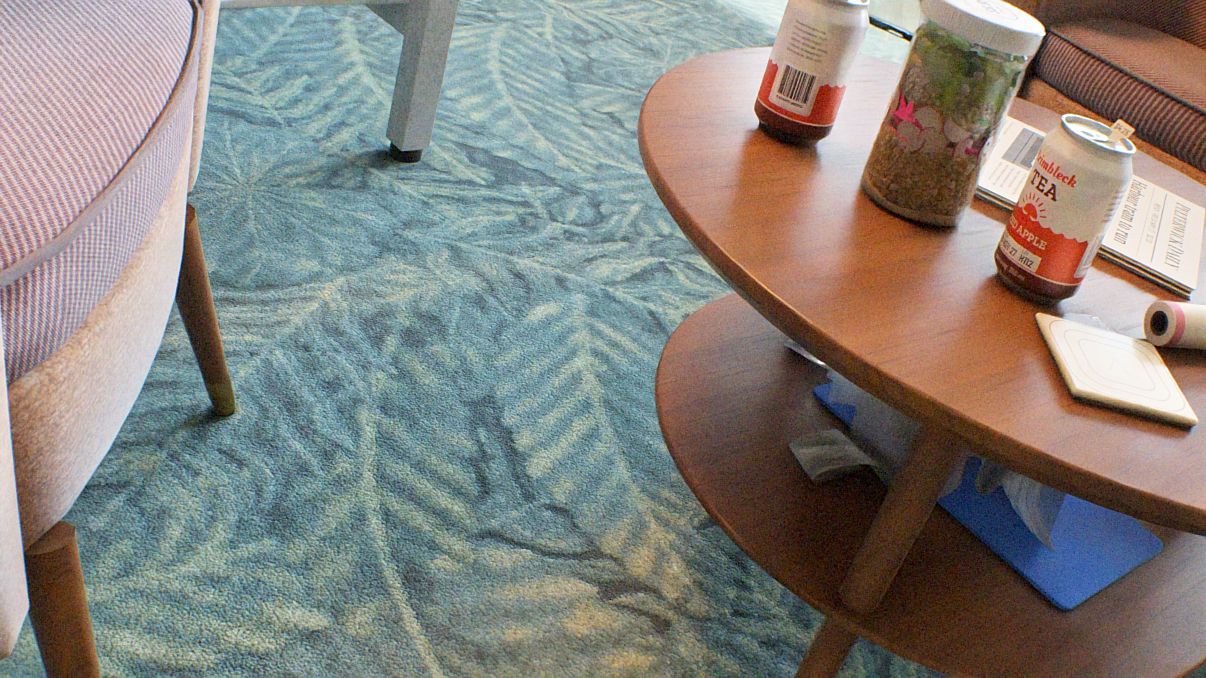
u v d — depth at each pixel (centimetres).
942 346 74.0
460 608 105.5
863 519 96.8
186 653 93.3
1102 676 87.6
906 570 92.7
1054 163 78.6
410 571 107.7
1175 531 106.9
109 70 74.3
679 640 109.1
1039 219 80.2
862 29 91.0
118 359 72.6
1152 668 89.7
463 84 203.9
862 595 86.8
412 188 168.0
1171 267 93.8
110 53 76.3
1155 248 96.4
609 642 106.7
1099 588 96.1
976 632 88.5
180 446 113.0
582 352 144.4
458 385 132.7
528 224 167.7
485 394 132.6
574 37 238.4
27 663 87.8
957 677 84.7
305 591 102.3
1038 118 122.2
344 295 141.6
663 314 156.6
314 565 105.1
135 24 81.5
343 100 186.9
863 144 100.4
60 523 69.7
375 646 99.4
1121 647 91.0
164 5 86.2
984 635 88.4
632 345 148.5
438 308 144.4
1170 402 74.3
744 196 84.9
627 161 193.9
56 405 63.9
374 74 198.4
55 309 60.6
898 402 69.9
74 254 61.3
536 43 230.0
